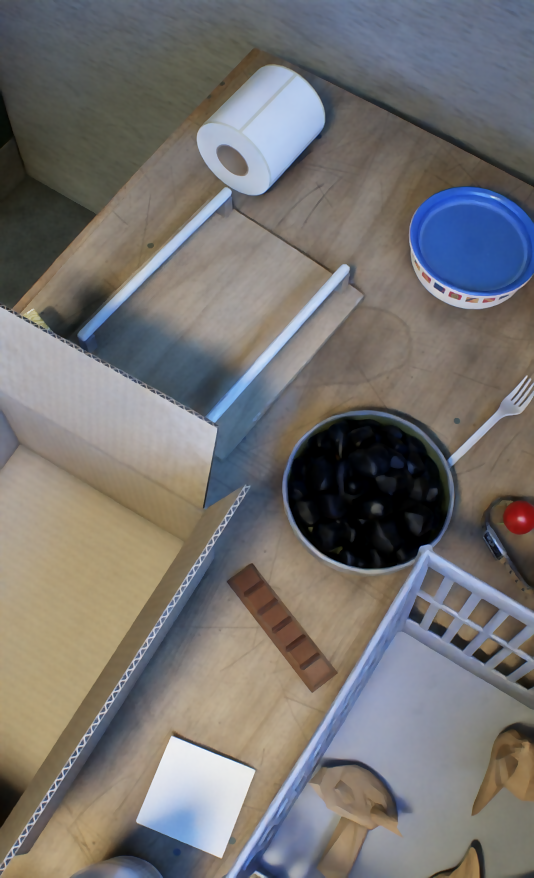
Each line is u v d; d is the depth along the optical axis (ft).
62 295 3.028
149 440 2.178
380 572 2.554
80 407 2.237
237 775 2.400
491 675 2.478
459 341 2.990
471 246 2.972
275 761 2.449
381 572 2.555
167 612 1.827
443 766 2.438
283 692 2.526
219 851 2.319
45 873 2.313
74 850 2.340
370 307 3.034
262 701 2.515
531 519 2.621
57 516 2.703
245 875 2.047
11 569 2.634
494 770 2.351
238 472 2.788
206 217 2.998
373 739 2.466
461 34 3.535
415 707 2.503
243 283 3.014
